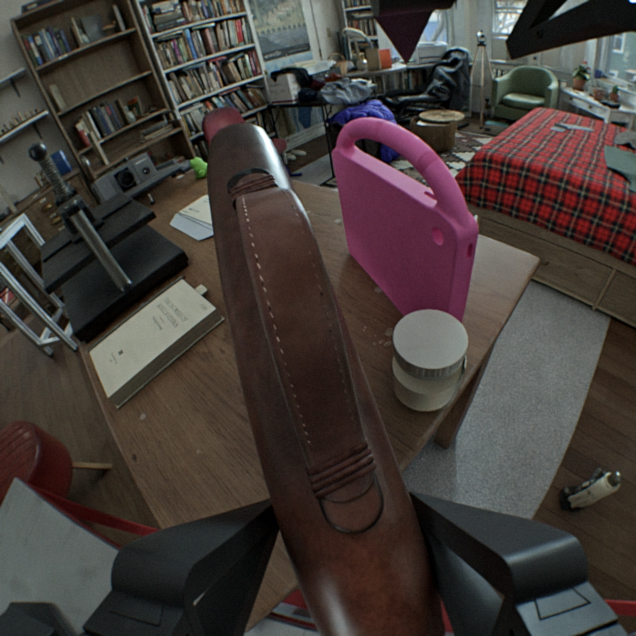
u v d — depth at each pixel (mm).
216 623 67
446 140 2593
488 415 1072
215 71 2131
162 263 577
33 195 1651
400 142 265
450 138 2596
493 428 1035
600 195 971
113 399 400
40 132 1639
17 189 1692
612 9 54
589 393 1023
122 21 1508
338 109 3546
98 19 1434
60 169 1710
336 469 88
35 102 1506
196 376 428
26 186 1736
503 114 2744
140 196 1028
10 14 1045
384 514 88
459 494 912
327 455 89
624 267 1024
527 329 1280
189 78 2033
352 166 378
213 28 1965
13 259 1587
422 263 323
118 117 1993
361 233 454
